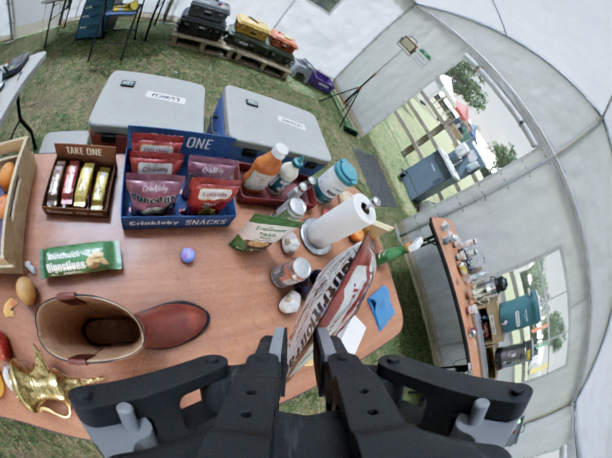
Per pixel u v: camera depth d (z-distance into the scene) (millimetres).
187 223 535
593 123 583
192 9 1503
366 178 2838
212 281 545
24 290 199
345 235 700
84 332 291
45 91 761
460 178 3150
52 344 137
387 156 3700
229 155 921
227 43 2099
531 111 1374
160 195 427
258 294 606
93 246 348
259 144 910
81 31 909
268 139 947
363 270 140
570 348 843
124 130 611
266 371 67
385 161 3534
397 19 2463
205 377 60
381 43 2776
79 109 1000
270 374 65
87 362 144
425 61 2275
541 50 868
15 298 195
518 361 1192
